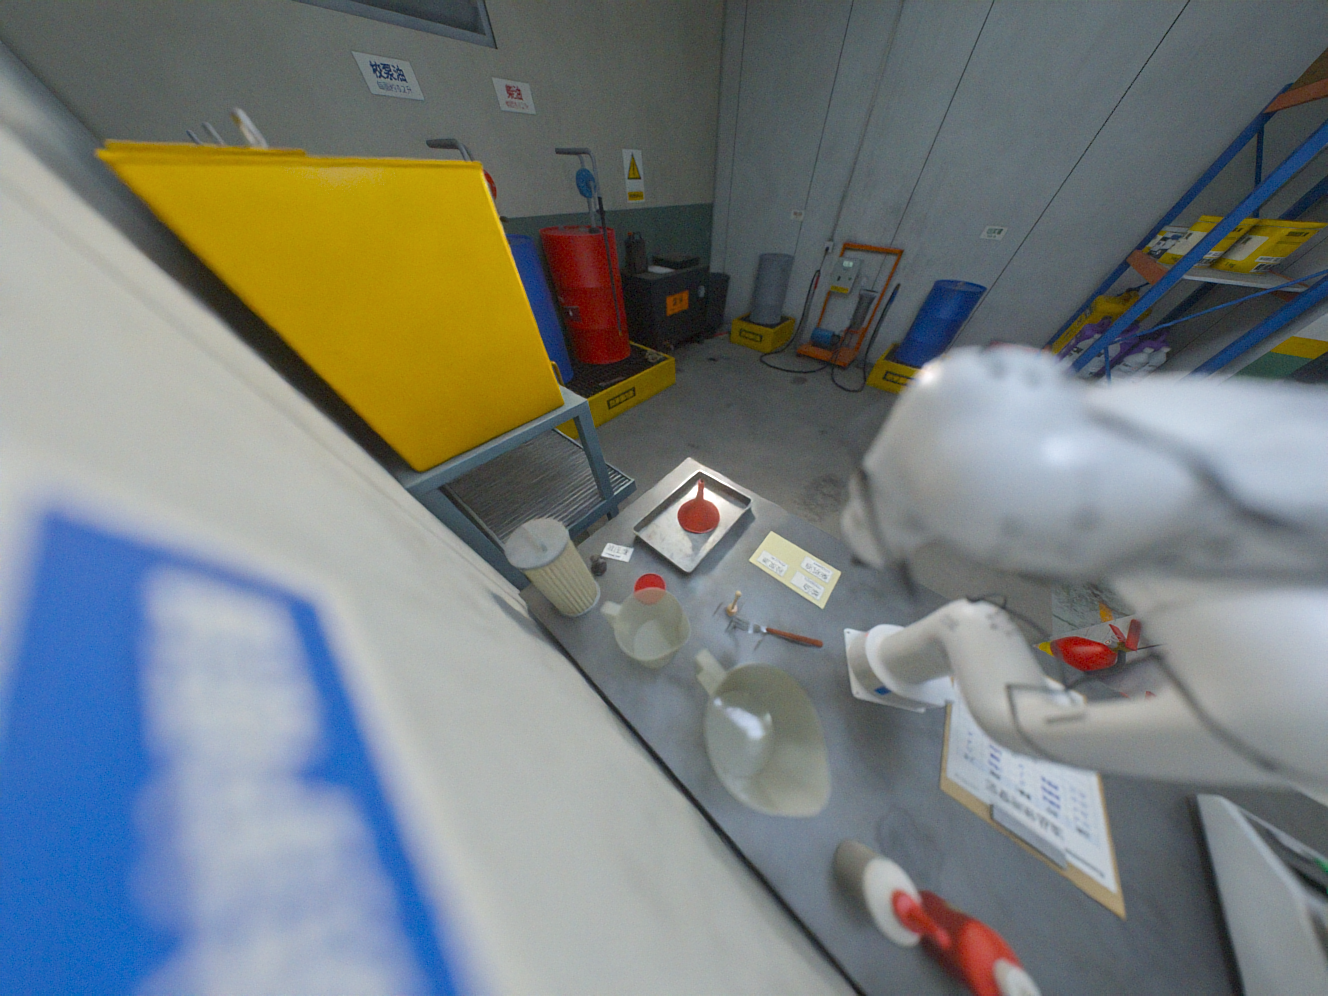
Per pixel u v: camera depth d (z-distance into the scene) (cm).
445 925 5.7
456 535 67.2
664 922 12.9
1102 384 167.5
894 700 50.5
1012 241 231.0
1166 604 20.3
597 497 107.5
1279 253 124.4
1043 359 14.3
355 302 40.6
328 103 141.0
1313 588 16.7
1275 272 134.6
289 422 25.7
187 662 5.6
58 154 33.1
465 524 67.7
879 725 50.9
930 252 261.3
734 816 43.4
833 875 39.9
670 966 10.9
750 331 349.3
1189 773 19.8
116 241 25.1
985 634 34.5
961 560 167.4
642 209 283.7
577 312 236.1
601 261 216.0
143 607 5.7
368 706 8.3
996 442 12.8
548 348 216.8
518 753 13.9
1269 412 12.3
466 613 24.9
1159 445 11.0
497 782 11.0
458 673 15.2
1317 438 11.1
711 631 60.8
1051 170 203.8
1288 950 33.1
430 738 9.9
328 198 35.2
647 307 285.5
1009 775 46.6
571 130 214.5
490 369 57.5
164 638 5.5
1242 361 127.8
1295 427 11.6
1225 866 39.2
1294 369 119.3
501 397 61.7
